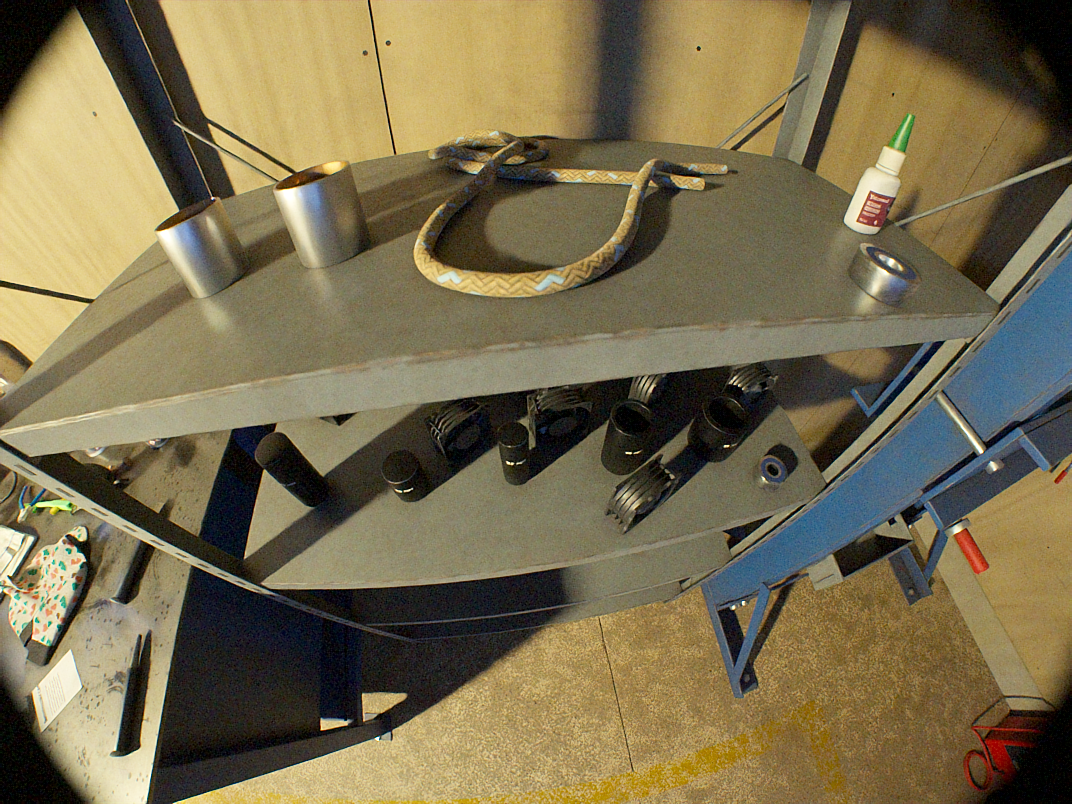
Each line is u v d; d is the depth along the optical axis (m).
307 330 0.168
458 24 0.306
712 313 0.173
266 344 0.163
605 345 0.168
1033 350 0.234
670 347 0.175
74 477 0.196
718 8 0.306
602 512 0.480
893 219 0.572
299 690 0.630
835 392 1.092
